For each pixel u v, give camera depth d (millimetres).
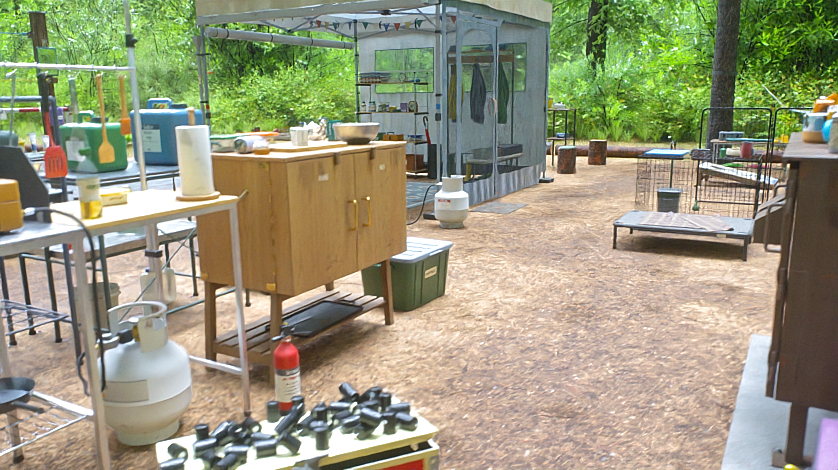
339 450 1509
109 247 3241
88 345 1852
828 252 1903
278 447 1548
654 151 5802
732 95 10097
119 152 3178
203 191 2250
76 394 2672
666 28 14146
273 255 2592
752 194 7672
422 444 1668
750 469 2083
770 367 2033
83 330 1850
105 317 3385
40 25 5529
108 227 1897
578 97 14231
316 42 9163
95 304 1857
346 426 1593
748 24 13618
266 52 20297
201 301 3472
